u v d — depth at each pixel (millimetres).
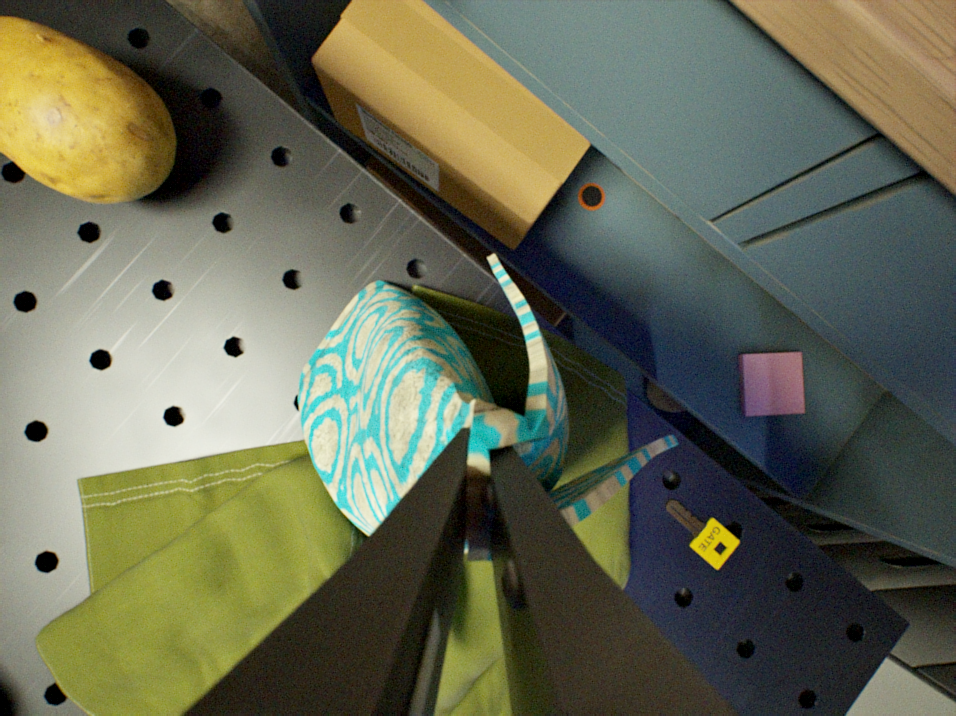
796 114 172
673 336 618
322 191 301
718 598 317
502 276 202
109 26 293
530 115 485
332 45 471
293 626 52
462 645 246
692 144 217
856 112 157
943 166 143
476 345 302
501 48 250
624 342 613
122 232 291
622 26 189
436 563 65
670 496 316
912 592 597
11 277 286
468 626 256
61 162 231
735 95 181
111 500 285
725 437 623
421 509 71
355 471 208
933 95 129
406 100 476
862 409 637
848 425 635
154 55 295
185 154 295
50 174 236
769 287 273
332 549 254
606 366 311
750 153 199
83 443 287
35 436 291
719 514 318
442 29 480
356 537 265
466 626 256
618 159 266
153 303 292
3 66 222
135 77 248
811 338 633
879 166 170
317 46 550
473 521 87
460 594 273
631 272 615
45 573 284
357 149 816
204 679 287
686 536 316
